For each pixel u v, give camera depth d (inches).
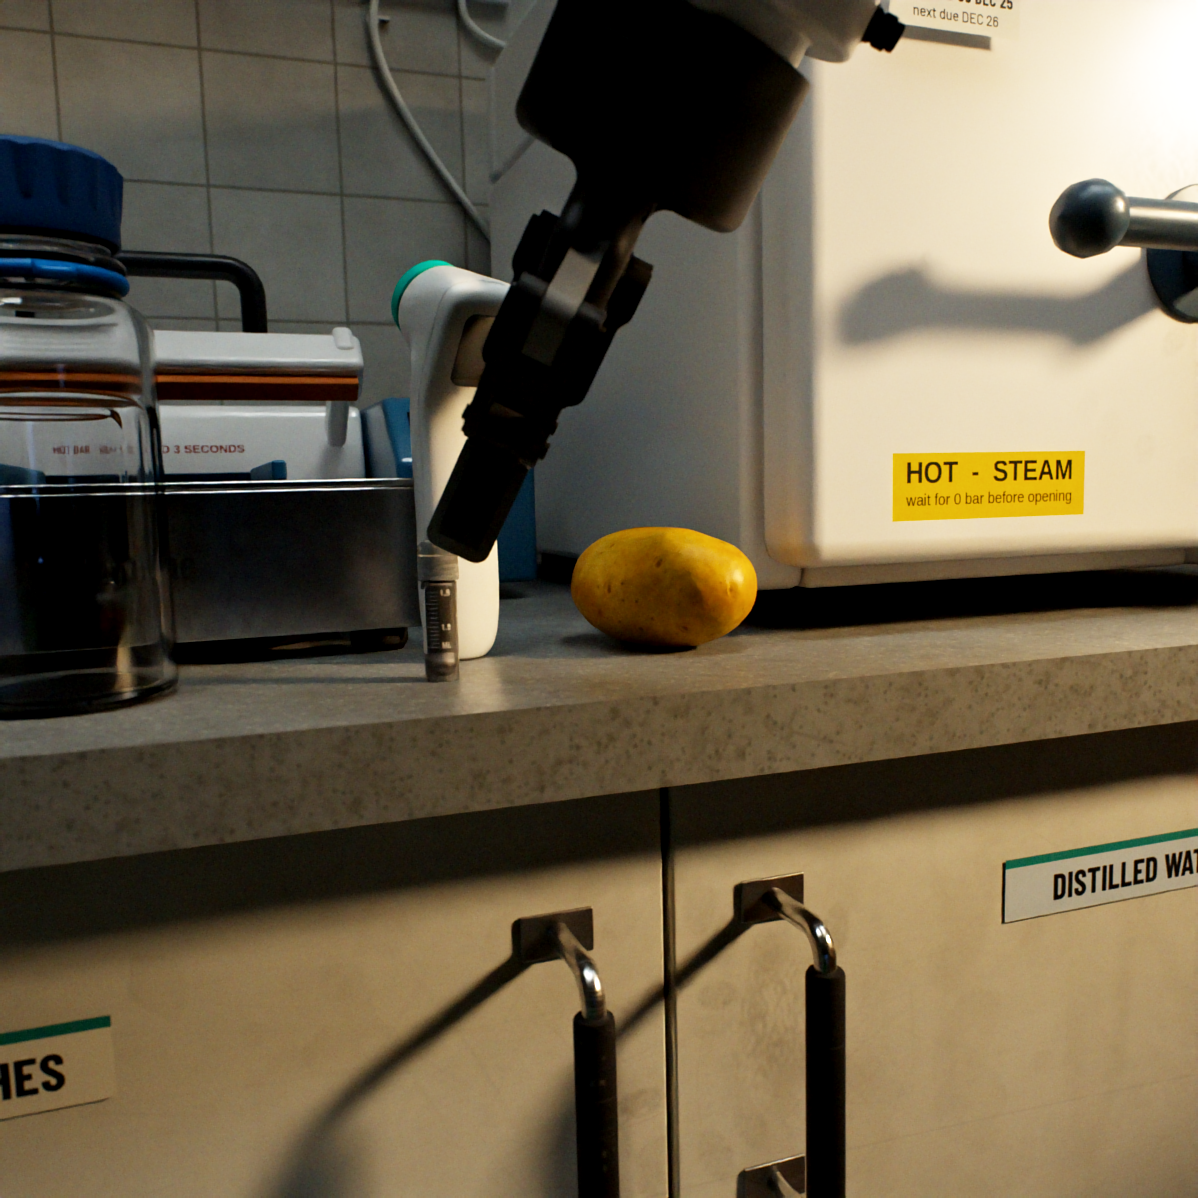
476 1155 14.78
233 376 24.00
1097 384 19.13
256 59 33.35
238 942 13.40
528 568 25.96
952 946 17.25
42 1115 12.81
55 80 31.55
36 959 12.62
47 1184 12.91
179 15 32.50
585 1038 13.31
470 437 13.46
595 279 11.88
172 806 11.86
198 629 16.75
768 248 17.75
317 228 34.44
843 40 11.58
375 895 13.94
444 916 14.29
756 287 18.60
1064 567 21.51
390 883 13.99
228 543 16.79
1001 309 18.27
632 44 11.19
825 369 17.23
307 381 24.50
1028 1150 18.24
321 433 27.90
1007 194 18.09
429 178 35.48
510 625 21.02
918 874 16.89
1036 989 17.95
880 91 17.08
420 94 35.12
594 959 15.10
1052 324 18.66
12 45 31.10
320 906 13.71
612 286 12.06
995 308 18.23
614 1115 13.54
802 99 12.26
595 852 14.95
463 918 14.38
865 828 16.46
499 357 11.71
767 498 18.31
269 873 13.45
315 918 13.70
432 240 35.71
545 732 13.27
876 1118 17.07
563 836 14.76
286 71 33.67
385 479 17.57
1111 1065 18.70
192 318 33.44
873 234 17.28
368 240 35.01
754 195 12.67
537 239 12.57
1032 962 17.86
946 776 16.89
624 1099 15.48
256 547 16.94
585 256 11.76
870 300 17.38
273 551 17.04
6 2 30.95
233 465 27.00
